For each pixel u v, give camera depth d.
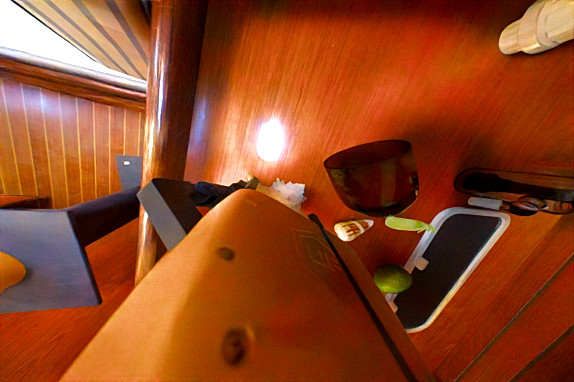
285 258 0.052
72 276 0.367
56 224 0.323
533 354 0.351
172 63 0.113
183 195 0.078
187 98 0.140
